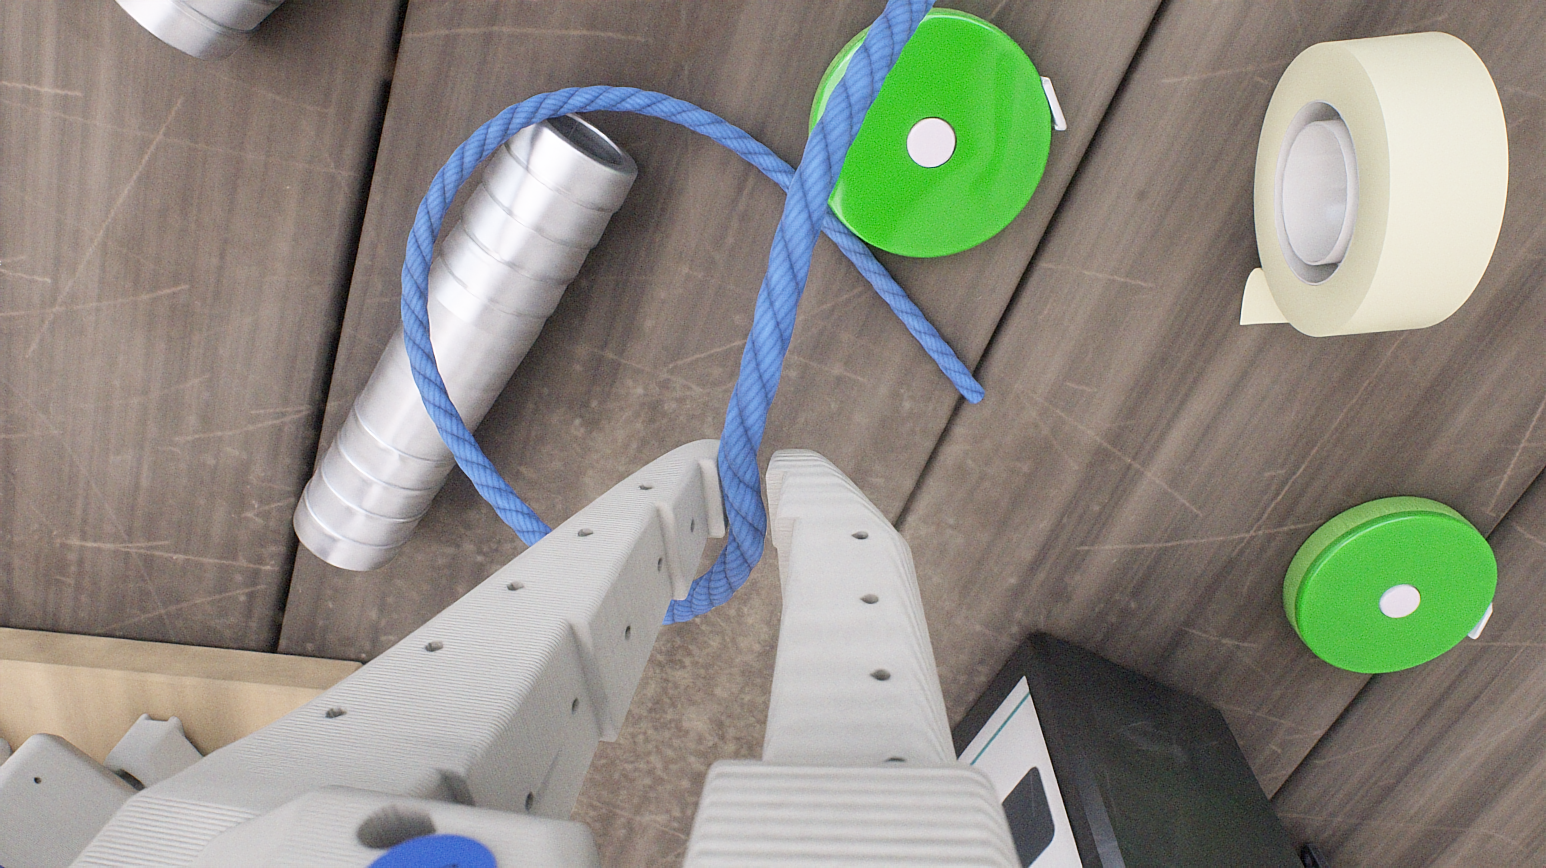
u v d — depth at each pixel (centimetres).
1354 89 17.6
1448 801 30.2
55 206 22.5
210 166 22.0
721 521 12.2
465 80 21.2
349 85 21.3
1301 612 25.9
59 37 20.9
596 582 9.8
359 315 23.6
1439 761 29.5
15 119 21.6
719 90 21.3
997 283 23.1
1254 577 26.6
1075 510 25.8
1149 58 20.9
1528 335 23.6
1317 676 28.1
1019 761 24.8
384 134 21.8
